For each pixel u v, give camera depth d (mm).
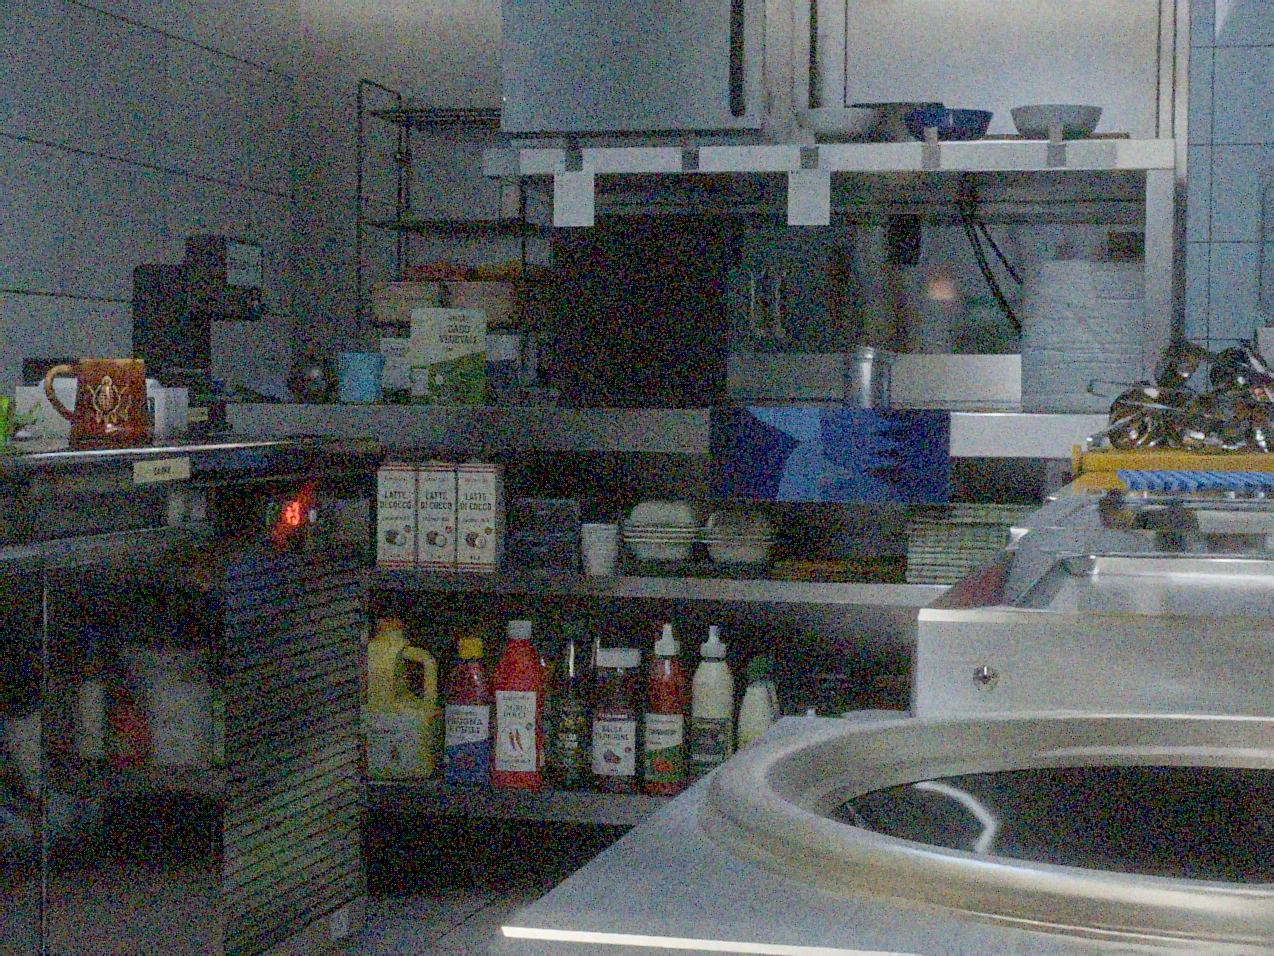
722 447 4081
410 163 4955
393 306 4711
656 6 4209
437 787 4248
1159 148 3966
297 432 4267
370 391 4304
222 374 4679
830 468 4038
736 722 4771
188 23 4493
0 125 3806
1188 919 575
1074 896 588
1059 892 590
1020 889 596
